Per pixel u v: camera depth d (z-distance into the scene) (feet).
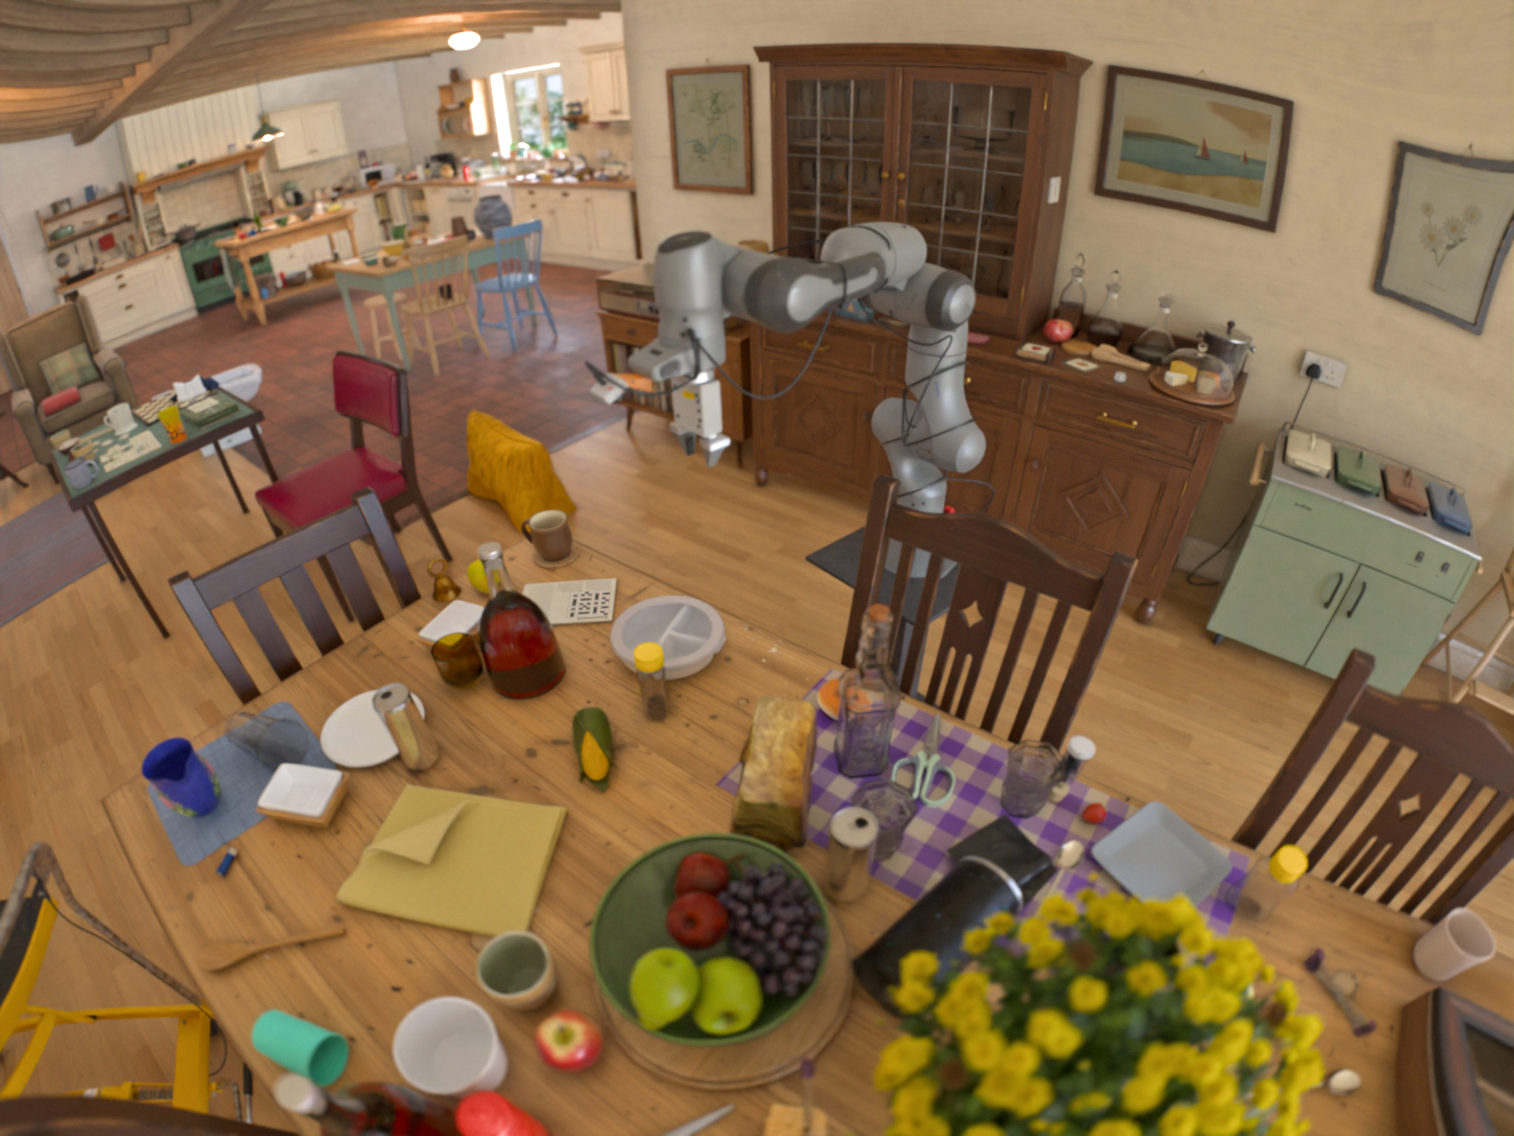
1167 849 3.032
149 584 9.039
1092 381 6.838
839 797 3.416
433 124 26.353
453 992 2.614
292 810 3.143
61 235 17.799
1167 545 7.306
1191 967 1.464
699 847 2.846
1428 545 5.383
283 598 8.731
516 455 9.386
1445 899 2.412
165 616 8.436
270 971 2.600
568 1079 2.345
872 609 2.970
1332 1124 1.834
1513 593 5.285
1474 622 6.474
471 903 2.920
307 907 2.884
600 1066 2.393
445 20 15.672
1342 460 6.206
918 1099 1.436
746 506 10.286
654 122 10.166
